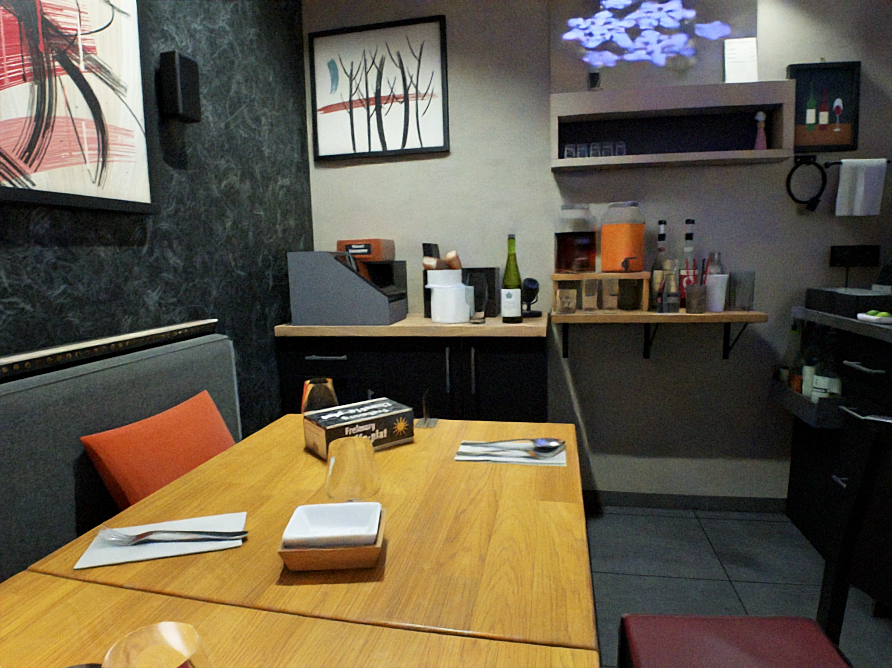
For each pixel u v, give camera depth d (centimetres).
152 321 144.9
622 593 171.9
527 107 215.9
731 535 204.3
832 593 87.7
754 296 209.1
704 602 164.9
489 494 82.6
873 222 195.7
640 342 221.2
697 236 210.1
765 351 211.3
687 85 190.8
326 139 233.2
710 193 206.6
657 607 163.8
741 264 208.3
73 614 54.5
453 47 218.2
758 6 192.4
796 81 191.7
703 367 217.4
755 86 186.0
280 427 119.5
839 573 87.1
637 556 193.3
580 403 230.4
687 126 203.5
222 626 52.9
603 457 232.0
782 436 214.9
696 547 197.2
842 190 190.9
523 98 215.7
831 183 196.8
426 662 47.7
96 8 119.2
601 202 215.8
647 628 90.6
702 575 179.3
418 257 235.3
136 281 138.9
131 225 136.9
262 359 201.5
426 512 77.2
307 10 228.2
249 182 191.7
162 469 109.6
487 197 225.0
